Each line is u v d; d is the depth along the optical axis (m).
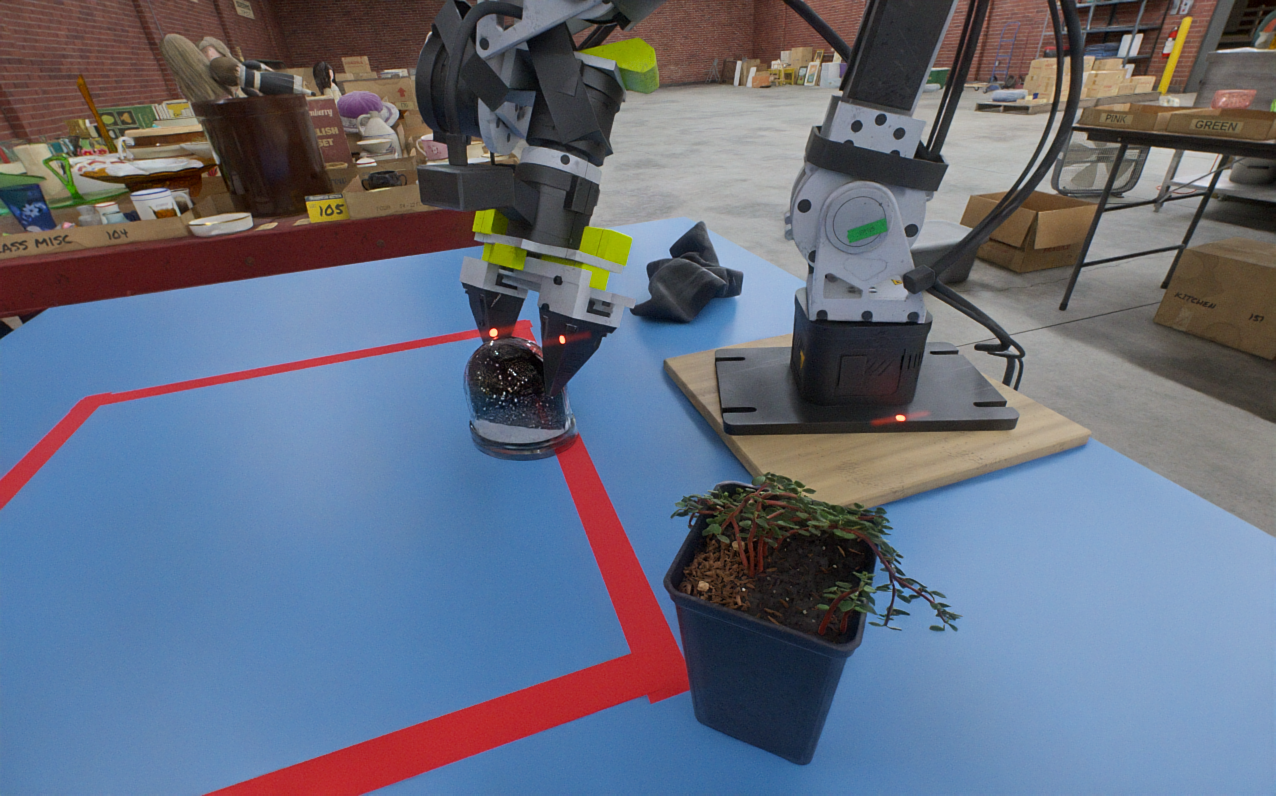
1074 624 0.291
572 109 0.380
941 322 2.547
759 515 0.210
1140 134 2.087
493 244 0.458
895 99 0.336
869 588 0.178
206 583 0.351
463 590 0.334
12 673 0.305
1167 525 0.344
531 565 0.348
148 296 0.847
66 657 0.311
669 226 1.007
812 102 12.304
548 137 0.389
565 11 0.346
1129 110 2.335
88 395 0.581
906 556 0.336
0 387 0.610
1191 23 9.141
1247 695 0.256
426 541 0.371
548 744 0.256
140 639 0.319
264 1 15.597
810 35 18.301
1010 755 0.241
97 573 0.365
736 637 0.210
